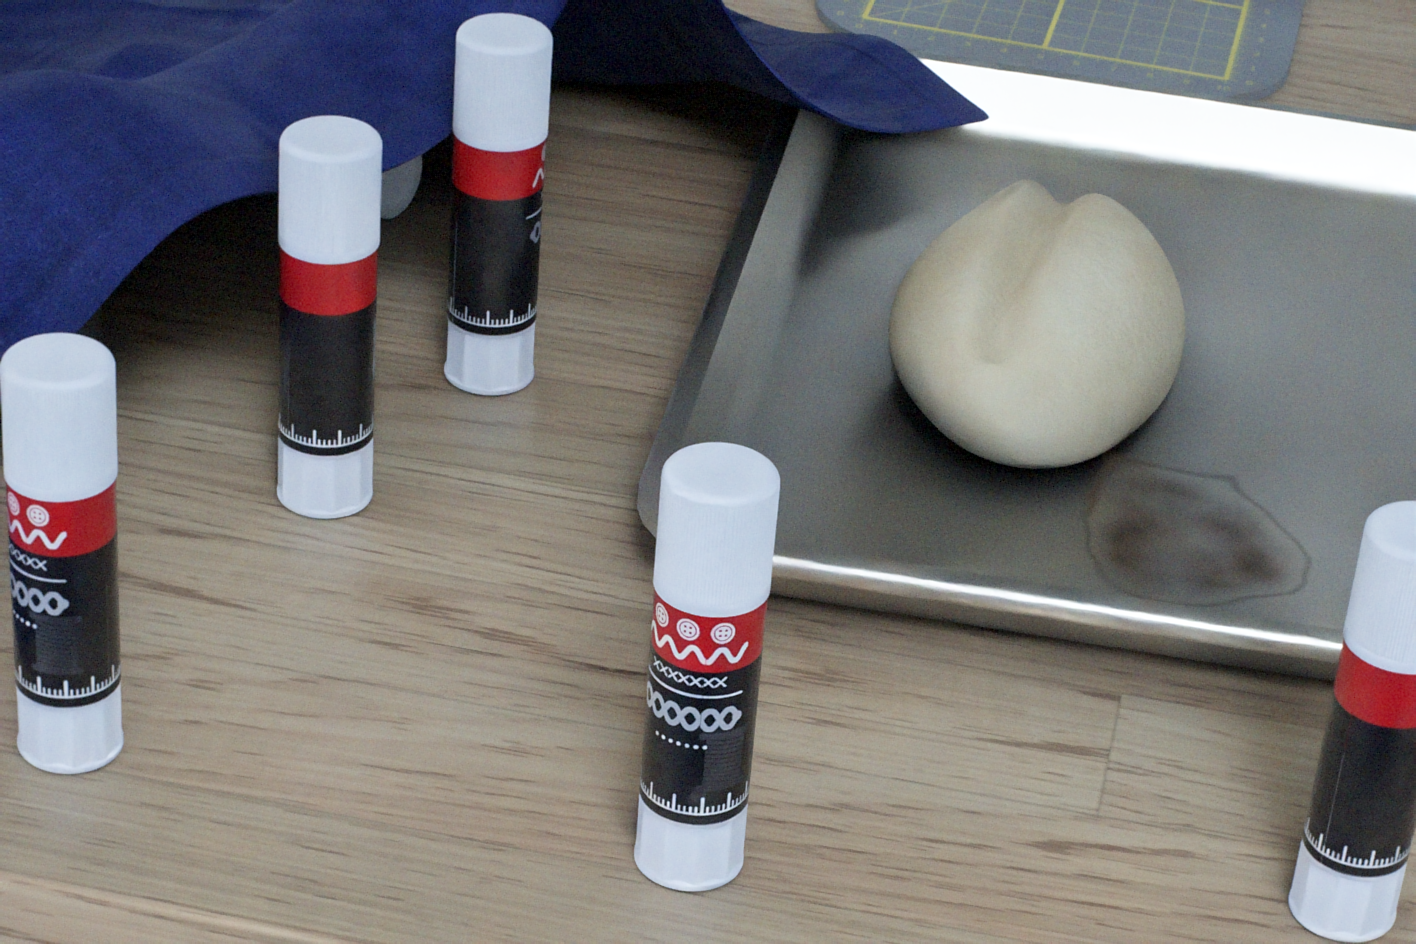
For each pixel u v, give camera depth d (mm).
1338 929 650
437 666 702
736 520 604
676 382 767
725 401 781
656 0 843
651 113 914
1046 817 677
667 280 840
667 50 869
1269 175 907
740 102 924
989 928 647
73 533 633
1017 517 762
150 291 817
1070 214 788
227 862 645
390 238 847
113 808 656
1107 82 910
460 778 672
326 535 738
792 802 674
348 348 721
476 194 762
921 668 715
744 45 832
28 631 646
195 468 755
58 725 657
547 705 694
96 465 628
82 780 662
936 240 793
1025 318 766
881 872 658
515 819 663
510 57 743
